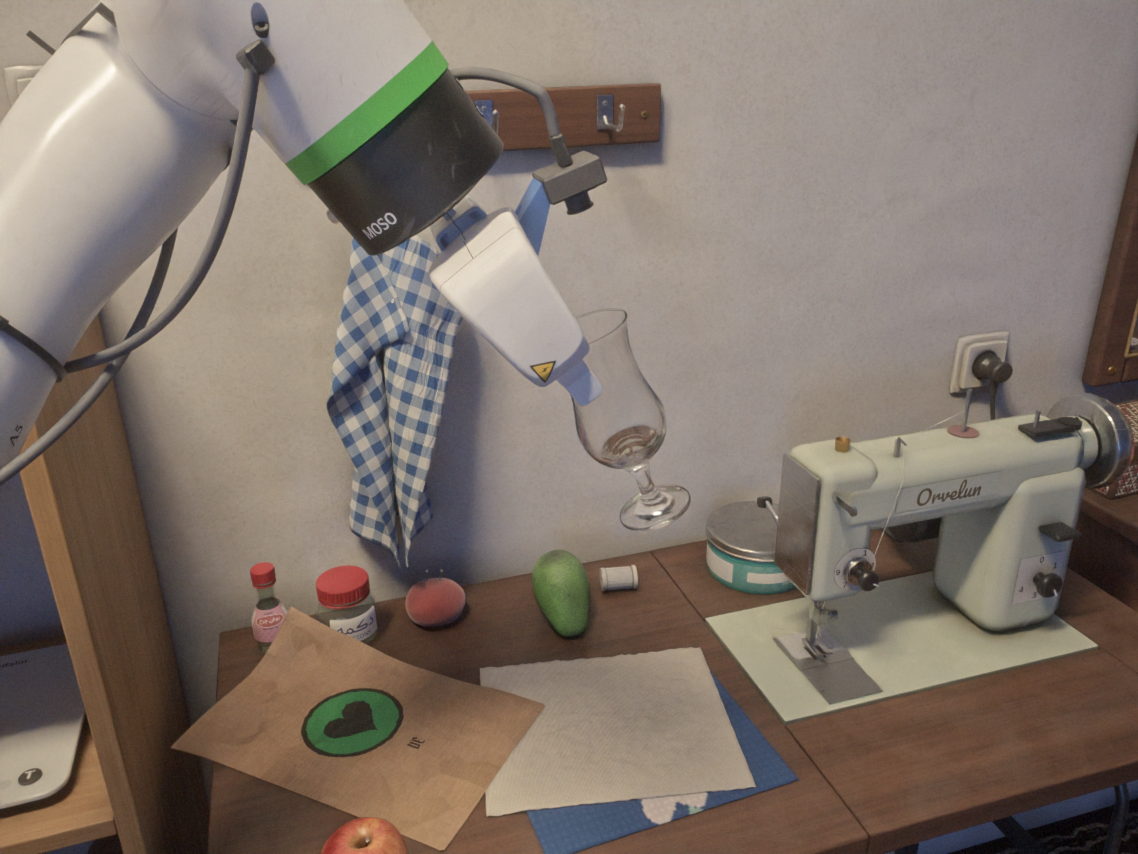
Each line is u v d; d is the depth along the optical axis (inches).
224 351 37.89
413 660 39.42
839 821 31.22
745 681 37.78
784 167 42.43
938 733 34.94
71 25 32.28
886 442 36.84
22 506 37.80
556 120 20.47
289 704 36.99
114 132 19.80
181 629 41.91
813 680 37.46
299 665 39.02
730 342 45.04
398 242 19.43
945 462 35.95
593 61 38.04
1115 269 49.69
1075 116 46.19
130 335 21.47
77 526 27.86
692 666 38.46
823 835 30.70
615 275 41.88
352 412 37.49
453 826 31.21
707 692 36.99
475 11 35.98
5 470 18.67
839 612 41.96
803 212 43.59
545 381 18.84
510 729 35.12
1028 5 43.13
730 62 39.82
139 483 38.87
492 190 38.75
